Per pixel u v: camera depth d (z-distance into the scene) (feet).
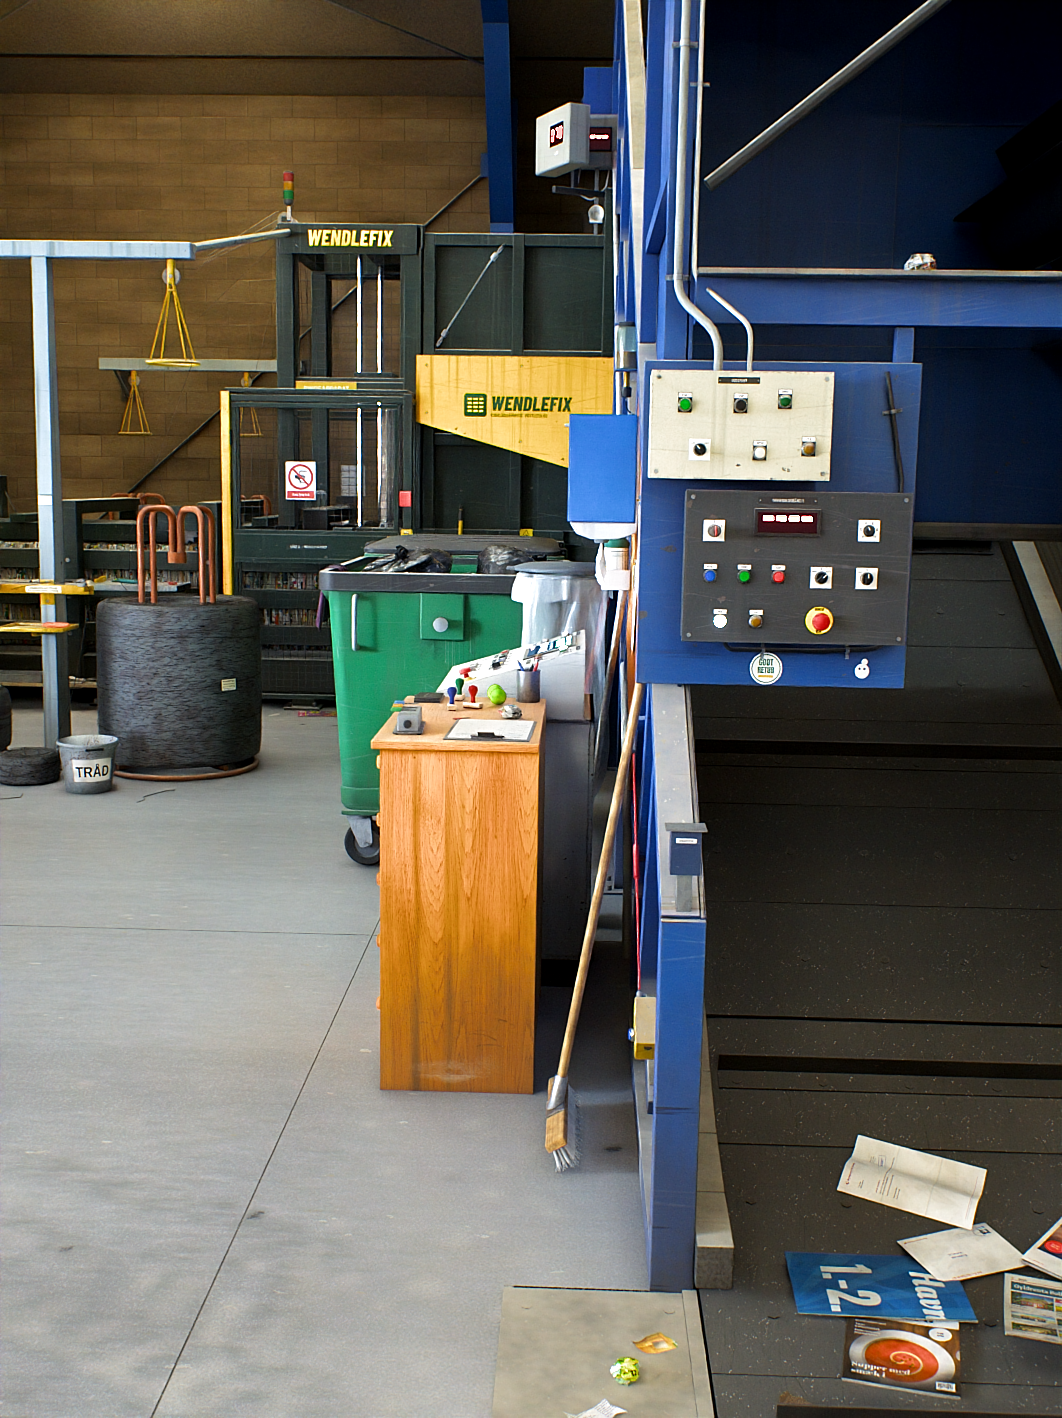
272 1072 13.351
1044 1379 8.872
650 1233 9.833
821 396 10.286
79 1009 14.842
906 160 15.211
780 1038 12.240
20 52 40.434
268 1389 8.718
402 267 32.650
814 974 12.736
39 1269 9.990
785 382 10.280
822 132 15.159
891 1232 10.463
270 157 42.588
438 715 13.840
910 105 15.086
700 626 10.667
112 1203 10.909
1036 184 13.209
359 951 16.798
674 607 10.980
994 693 15.649
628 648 17.267
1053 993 12.562
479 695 15.096
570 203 42.473
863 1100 11.710
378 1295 9.739
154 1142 11.915
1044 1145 11.350
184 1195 11.047
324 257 36.694
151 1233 10.487
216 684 25.885
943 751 14.778
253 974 15.966
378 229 32.368
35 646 34.700
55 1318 9.414
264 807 24.013
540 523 33.610
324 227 32.405
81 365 43.719
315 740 30.185
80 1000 15.095
